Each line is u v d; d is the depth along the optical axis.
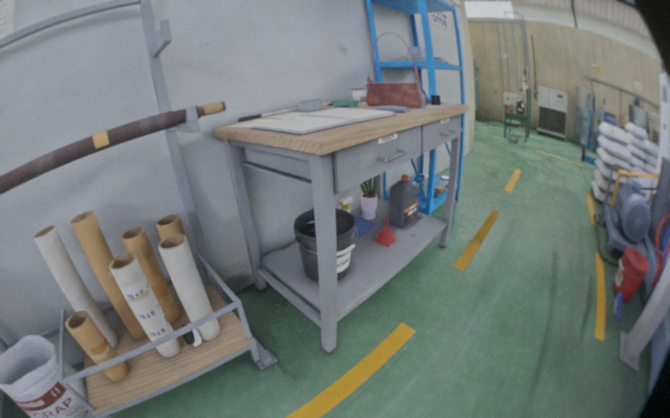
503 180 2.157
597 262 0.824
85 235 0.771
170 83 0.985
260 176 1.357
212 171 1.212
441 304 1.119
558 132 3.416
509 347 0.763
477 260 1.308
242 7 1.015
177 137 1.077
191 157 1.138
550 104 3.280
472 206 1.848
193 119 0.703
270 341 1.156
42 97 0.718
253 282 1.545
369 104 1.116
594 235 1.021
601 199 1.253
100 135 0.609
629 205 0.582
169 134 0.971
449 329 0.978
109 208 1.004
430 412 0.678
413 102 0.957
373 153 0.767
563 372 0.496
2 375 0.590
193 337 0.922
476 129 4.315
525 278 1.048
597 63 1.843
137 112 0.953
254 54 1.131
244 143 1.009
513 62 4.059
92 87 0.821
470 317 0.991
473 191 2.069
